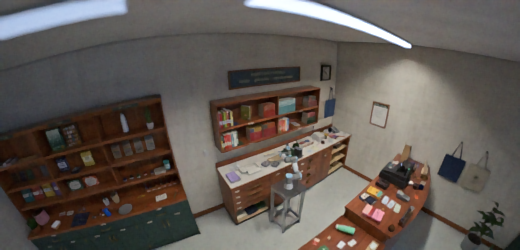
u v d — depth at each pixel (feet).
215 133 7.939
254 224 8.665
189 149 7.739
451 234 5.649
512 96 3.387
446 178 6.536
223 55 7.339
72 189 4.816
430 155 7.323
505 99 3.674
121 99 5.567
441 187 6.786
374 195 6.181
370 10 2.927
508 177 3.654
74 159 4.814
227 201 8.734
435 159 7.078
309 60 10.138
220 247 7.278
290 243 7.472
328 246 4.951
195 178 8.316
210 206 9.319
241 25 5.518
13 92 2.882
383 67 8.903
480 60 4.352
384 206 5.625
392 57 8.269
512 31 1.313
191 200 8.527
